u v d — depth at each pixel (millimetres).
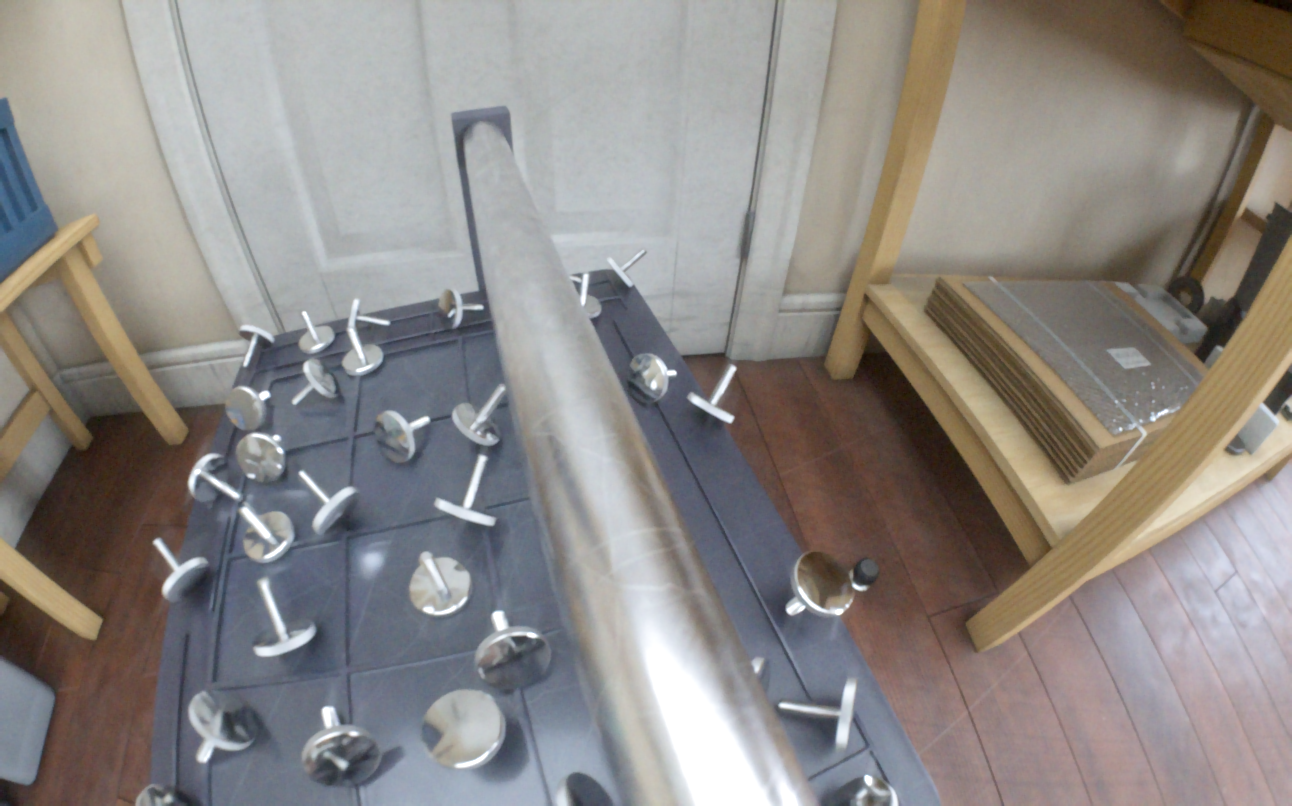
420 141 568
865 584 546
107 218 501
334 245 640
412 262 676
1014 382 501
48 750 279
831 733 169
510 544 231
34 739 268
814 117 588
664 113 593
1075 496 414
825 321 841
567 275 153
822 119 607
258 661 173
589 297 379
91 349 635
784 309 812
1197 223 778
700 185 661
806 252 757
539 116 573
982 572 563
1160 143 630
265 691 164
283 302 675
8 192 343
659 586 74
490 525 222
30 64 304
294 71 467
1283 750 242
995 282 621
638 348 349
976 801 355
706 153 629
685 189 663
